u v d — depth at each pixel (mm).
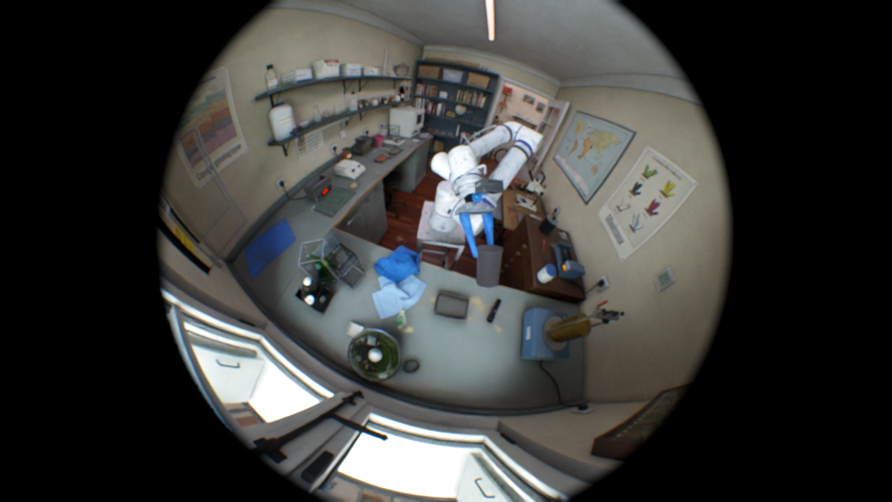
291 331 457
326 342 491
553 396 453
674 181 255
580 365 554
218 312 138
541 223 1124
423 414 342
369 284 714
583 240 997
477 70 1697
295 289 584
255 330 266
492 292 809
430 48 1605
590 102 936
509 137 783
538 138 720
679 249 229
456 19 676
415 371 511
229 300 221
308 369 335
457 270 1875
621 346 395
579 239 1048
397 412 331
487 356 593
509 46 1031
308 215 885
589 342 615
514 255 1210
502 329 685
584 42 356
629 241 563
